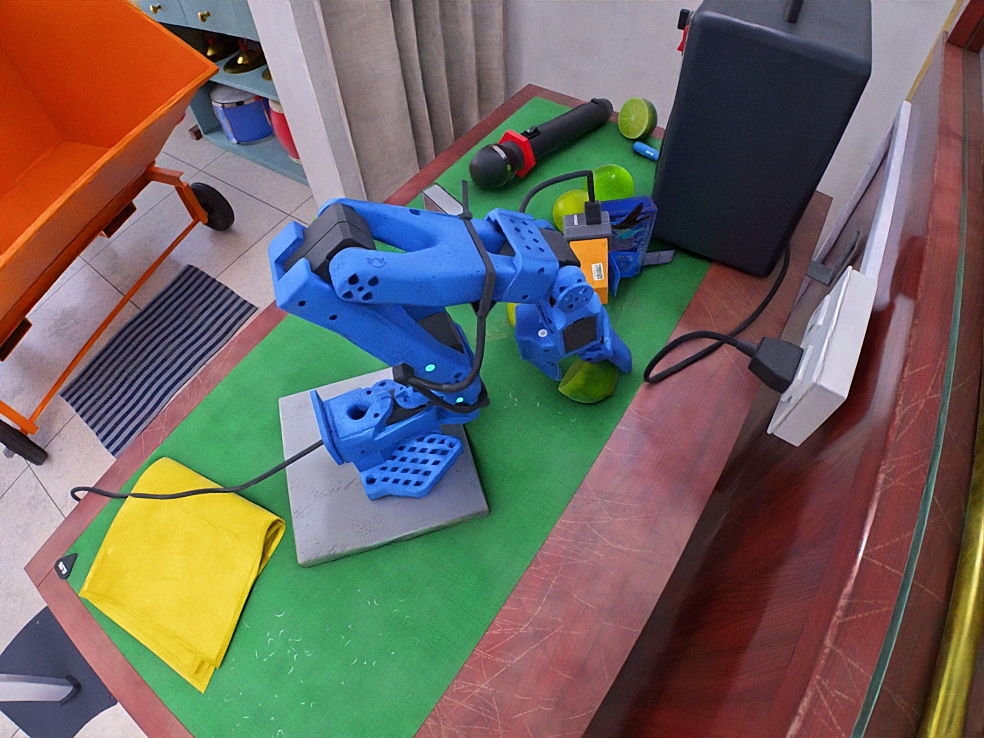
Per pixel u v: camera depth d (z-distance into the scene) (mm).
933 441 225
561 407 488
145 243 1813
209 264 1734
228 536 414
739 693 241
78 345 1564
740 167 465
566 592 401
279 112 1694
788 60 369
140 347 1547
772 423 373
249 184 1964
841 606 189
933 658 174
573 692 361
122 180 1315
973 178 337
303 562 401
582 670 369
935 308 268
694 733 263
